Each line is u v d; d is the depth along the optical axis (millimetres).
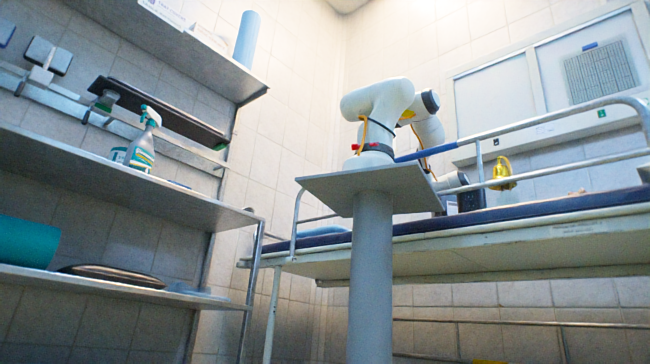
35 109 1404
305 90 2628
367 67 2766
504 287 1607
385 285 943
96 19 1628
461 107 1994
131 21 1621
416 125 1551
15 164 1227
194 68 1871
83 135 1507
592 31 1666
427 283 1721
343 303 2155
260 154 2184
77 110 1496
